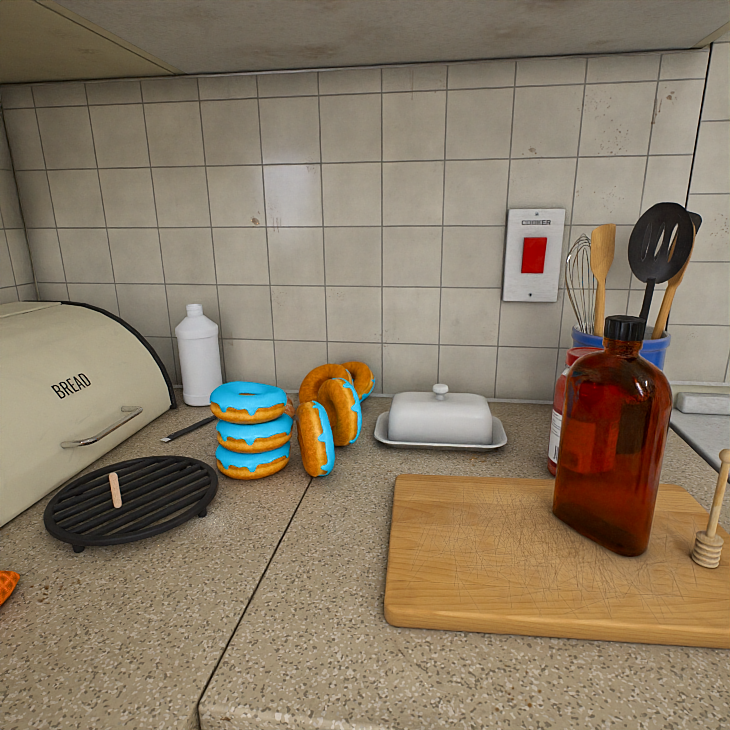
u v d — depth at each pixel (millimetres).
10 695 346
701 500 574
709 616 386
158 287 916
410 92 766
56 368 657
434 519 512
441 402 711
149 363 818
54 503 546
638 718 327
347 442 686
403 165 797
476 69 745
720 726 321
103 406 695
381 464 663
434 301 850
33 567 473
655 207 578
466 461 669
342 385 681
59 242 919
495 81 746
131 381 763
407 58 735
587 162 758
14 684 355
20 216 911
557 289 805
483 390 881
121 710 335
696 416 805
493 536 484
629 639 382
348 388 677
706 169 738
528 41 667
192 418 820
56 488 611
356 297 867
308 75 780
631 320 422
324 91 783
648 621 382
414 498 550
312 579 454
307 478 629
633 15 582
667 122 728
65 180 885
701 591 411
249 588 444
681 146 734
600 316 657
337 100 784
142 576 460
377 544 502
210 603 427
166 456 651
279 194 838
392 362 891
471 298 839
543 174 771
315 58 731
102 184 877
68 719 329
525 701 339
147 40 651
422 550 465
